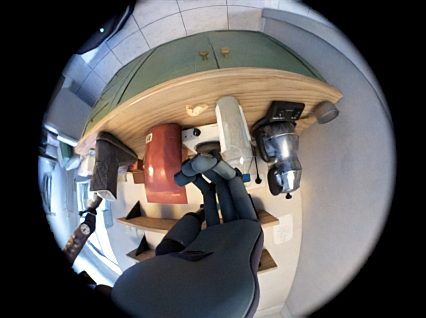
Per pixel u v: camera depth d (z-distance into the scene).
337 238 0.174
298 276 0.313
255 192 0.573
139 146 0.392
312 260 0.272
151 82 0.227
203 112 0.271
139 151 0.443
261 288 0.371
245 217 0.077
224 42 0.268
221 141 0.209
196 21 0.289
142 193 0.633
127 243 0.539
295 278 0.331
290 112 0.249
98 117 0.249
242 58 0.216
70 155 0.359
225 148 0.197
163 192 0.270
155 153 0.266
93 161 0.397
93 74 0.287
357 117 0.114
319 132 0.338
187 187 0.616
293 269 0.384
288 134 0.277
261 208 0.548
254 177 0.583
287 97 0.216
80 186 0.859
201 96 0.212
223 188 0.110
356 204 0.130
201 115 0.282
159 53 0.314
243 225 0.059
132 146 0.375
